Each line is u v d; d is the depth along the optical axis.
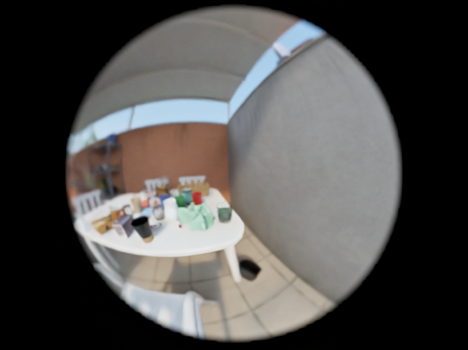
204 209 0.435
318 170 0.354
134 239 0.155
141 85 0.524
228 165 1.806
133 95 0.599
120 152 0.810
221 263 0.602
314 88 0.230
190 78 0.885
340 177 0.233
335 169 0.258
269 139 0.705
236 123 1.287
